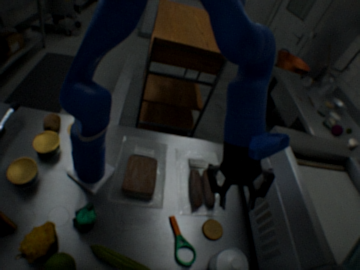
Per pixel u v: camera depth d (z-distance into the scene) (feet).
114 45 1.367
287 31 8.719
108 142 2.516
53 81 7.076
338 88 5.681
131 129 2.755
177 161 2.600
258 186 2.188
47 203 1.819
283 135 1.132
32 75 7.002
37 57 7.836
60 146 2.284
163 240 1.905
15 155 2.032
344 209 1.728
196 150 2.804
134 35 11.316
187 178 2.468
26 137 2.221
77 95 1.340
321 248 1.265
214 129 7.580
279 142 1.085
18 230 1.580
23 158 1.893
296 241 1.492
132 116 6.950
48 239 1.486
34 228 1.503
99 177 2.040
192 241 1.967
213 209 2.272
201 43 4.351
